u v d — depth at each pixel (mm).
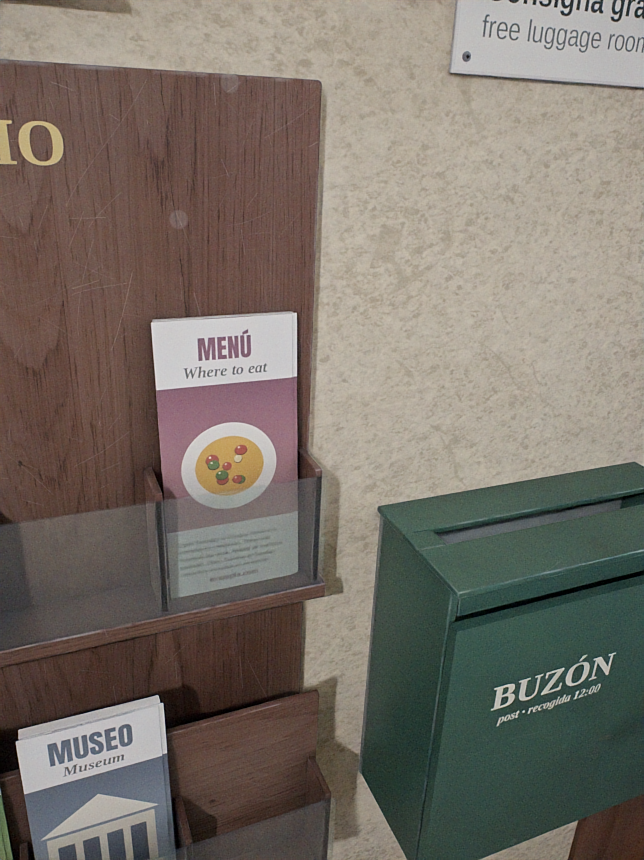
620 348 669
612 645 619
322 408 570
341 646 682
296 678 656
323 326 542
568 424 682
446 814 622
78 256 443
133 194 441
